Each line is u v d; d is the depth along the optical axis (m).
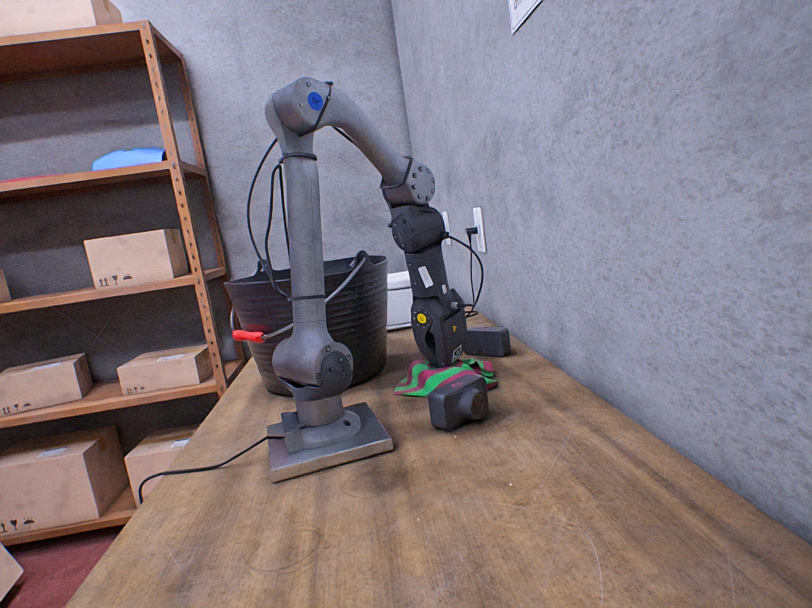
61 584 1.907
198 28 2.249
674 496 0.496
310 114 0.663
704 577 0.392
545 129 0.825
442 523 0.507
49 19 1.854
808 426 0.406
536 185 0.903
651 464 0.557
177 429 2.383
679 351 0.561
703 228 0.491
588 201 0.717
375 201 2.439
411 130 2.320
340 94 0.705
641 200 0.587
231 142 2.334
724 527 0.443
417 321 0.883
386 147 0.781
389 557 0.468
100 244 2.010
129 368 2.104
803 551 0.403
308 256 0.685
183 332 2.442
